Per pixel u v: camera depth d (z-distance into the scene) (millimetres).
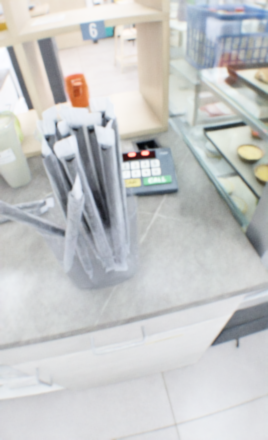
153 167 558
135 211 519
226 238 456
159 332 542
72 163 226
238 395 999
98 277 426
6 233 510
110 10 564
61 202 286
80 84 709
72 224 272
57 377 701
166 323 503
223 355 1116
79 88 742
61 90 2773
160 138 692
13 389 984
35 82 568
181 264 429
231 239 453
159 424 959
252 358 1091
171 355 773
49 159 242
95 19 480
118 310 385
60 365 596
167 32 521
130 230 487
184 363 964
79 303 398
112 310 386
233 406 974
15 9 463
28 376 794
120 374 853
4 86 1300
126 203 537
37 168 650
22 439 943
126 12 515
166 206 521
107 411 1007
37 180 616
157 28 543
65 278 430
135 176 547
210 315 528
